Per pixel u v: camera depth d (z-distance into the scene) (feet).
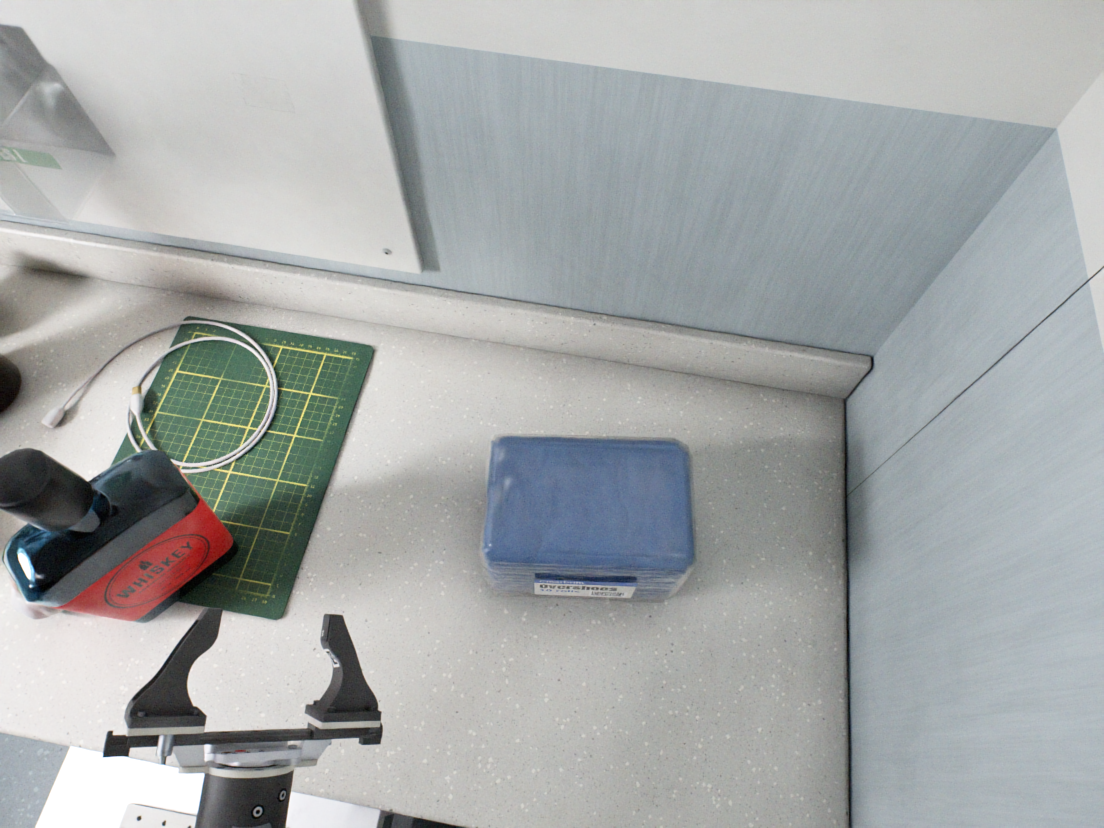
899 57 1.421
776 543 2.259
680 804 1.924
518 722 2.009
